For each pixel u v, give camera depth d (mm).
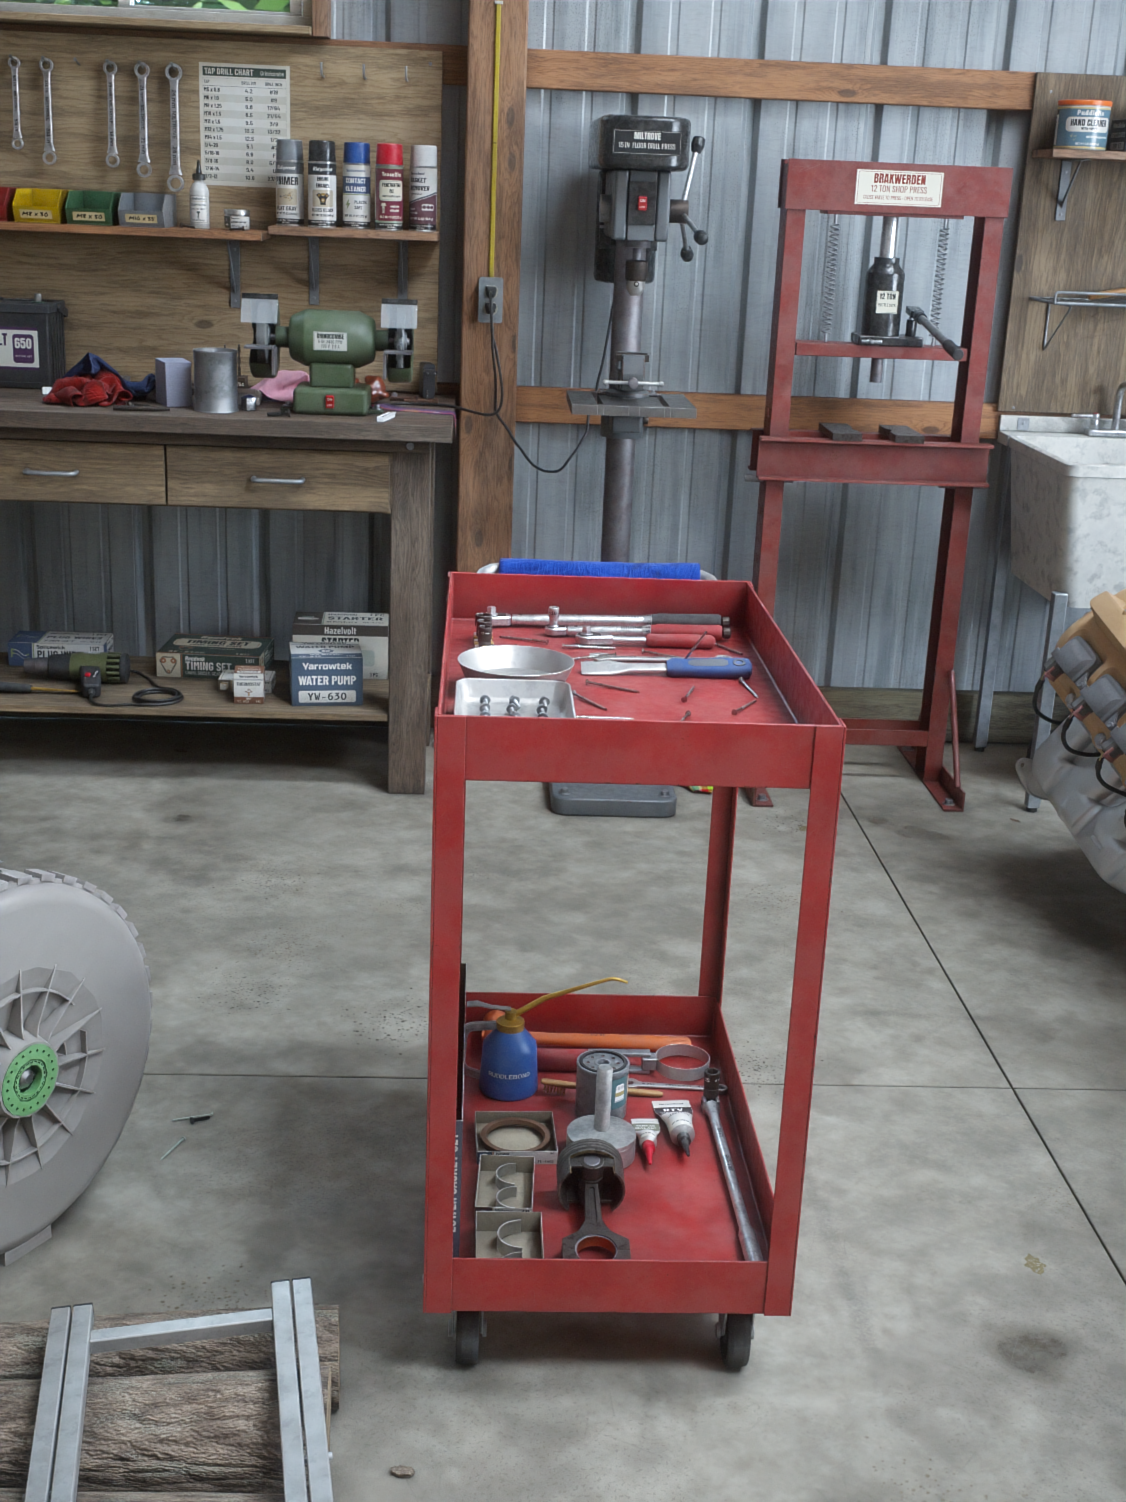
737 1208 2341
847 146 4392
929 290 4509
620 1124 2496
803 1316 2347
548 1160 2458
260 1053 2985
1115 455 4513
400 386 4475
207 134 4270
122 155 4277
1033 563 4344
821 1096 2922
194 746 4557
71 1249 2425
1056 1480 2067
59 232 4326
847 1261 2473
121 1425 1921
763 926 3589
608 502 4297
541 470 4356
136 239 4339
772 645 2380
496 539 4482
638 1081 2687
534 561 2665
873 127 4399
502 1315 2323
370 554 4667
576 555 4684
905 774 4576
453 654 2425
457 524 4469
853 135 4385
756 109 4368
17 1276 2361
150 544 4640
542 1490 2015
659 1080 2704
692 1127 2514
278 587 4677
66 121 4248
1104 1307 2395
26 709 4164
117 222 4213
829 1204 2610
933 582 4747
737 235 4463
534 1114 2560
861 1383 2220
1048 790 3634
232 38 4221
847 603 4755
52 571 4639
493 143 4181
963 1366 2261
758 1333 2308
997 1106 2914
